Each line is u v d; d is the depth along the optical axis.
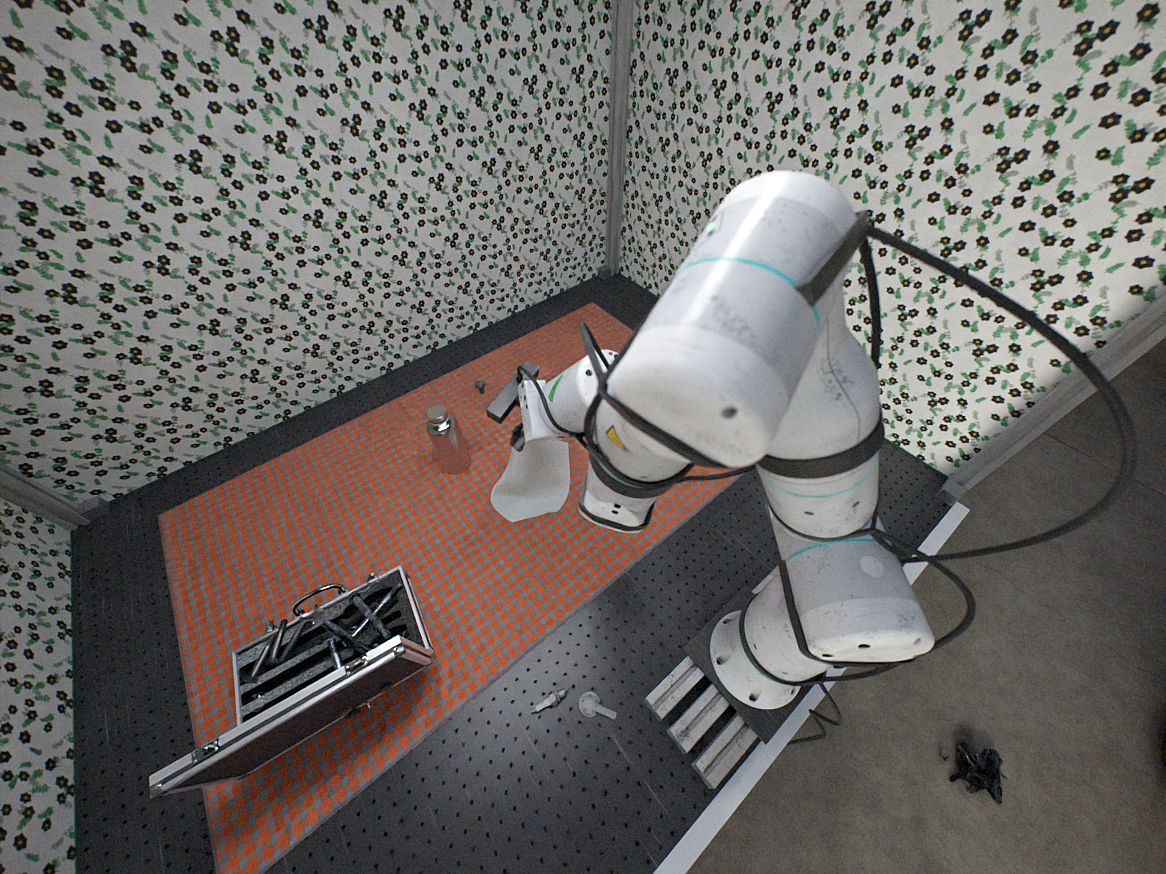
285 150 0.890
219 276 0.948
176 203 0.837
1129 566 1.716
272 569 0.960
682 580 0.922
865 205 0.923
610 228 1.561
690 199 1.266
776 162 1.024
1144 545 1.769
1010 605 1.634
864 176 0.899
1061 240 0.724
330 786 0.718
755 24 0.921
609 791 0.706
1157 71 0.580
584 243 1.547
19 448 0.911
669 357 0.222
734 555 0.955
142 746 0.761
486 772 0.726
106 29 0.673
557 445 1.040
